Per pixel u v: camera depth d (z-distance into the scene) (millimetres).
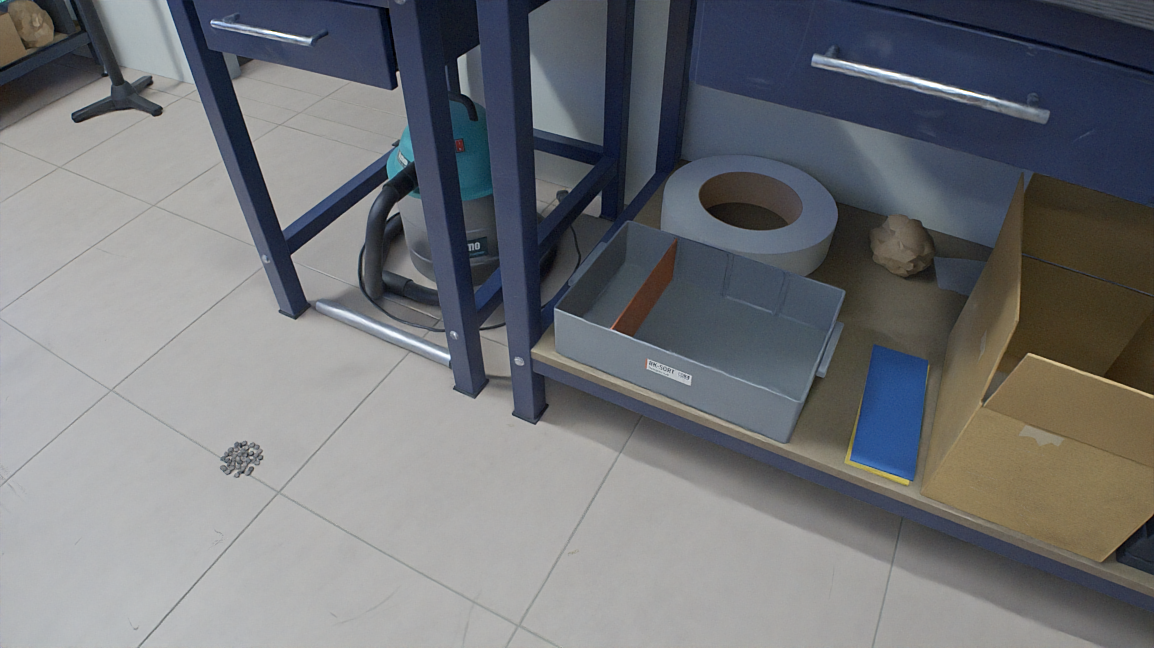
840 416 1053
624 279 1274
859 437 1017
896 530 1131
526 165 924
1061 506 842
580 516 1154
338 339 1447
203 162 1965
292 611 1029
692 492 1188
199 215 1772
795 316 1193
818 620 1024
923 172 1374
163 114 2192
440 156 970
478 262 1503
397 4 823
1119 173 568
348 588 1058
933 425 1035
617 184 1664
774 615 1031
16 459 1213
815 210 1313
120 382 1358
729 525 1142
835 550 1107
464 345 1236
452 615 1031
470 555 1102
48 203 1829
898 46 596
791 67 656
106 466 1209
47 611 1007
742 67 679
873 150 1397
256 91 2294
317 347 1430
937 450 944
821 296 1139
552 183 1868
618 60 1449
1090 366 1075
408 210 1438
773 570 1084
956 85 593
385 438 1266
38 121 2194
